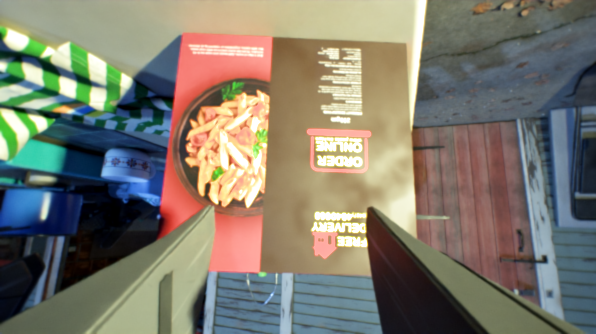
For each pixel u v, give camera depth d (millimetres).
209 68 253
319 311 2438
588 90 1576
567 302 1924
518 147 2196
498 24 1219
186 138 239
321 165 238
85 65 306
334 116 247
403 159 241
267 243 224
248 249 223
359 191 235
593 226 1908
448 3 1114
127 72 335
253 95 249
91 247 7207
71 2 229
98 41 278
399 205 233
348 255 224
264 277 2659
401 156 242
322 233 227
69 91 351
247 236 225
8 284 147
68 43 279
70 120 499
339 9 227
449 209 2266
